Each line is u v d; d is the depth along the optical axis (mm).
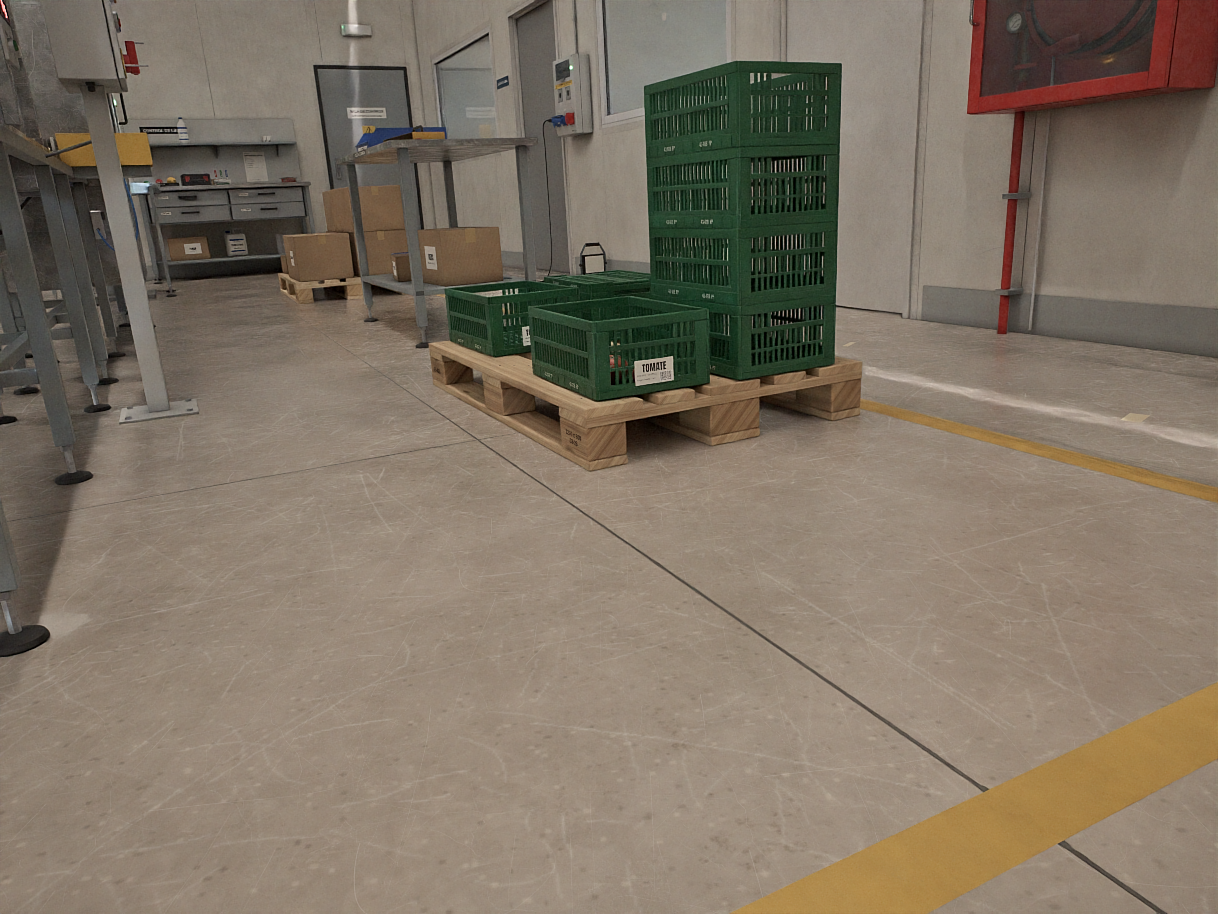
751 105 2286
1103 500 1579
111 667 1175
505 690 1066
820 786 866
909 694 1014
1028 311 3254
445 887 764
